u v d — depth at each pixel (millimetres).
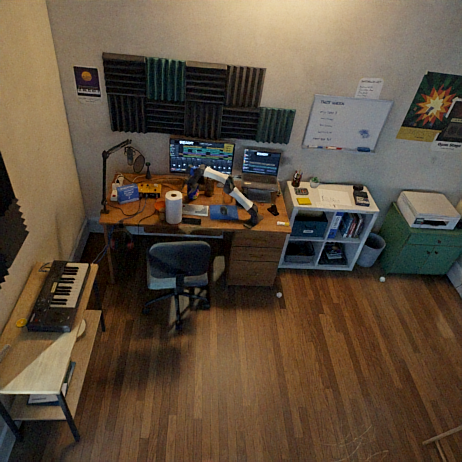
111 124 3033
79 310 2234
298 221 3351
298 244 3922
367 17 2631
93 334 2613
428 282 3758
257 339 3045
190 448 2384
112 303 3161
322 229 3433
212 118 3021
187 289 3361
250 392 2703
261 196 3280
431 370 2999
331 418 2623
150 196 3100
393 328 3276
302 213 3481
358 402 2732
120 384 2647
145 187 3120
